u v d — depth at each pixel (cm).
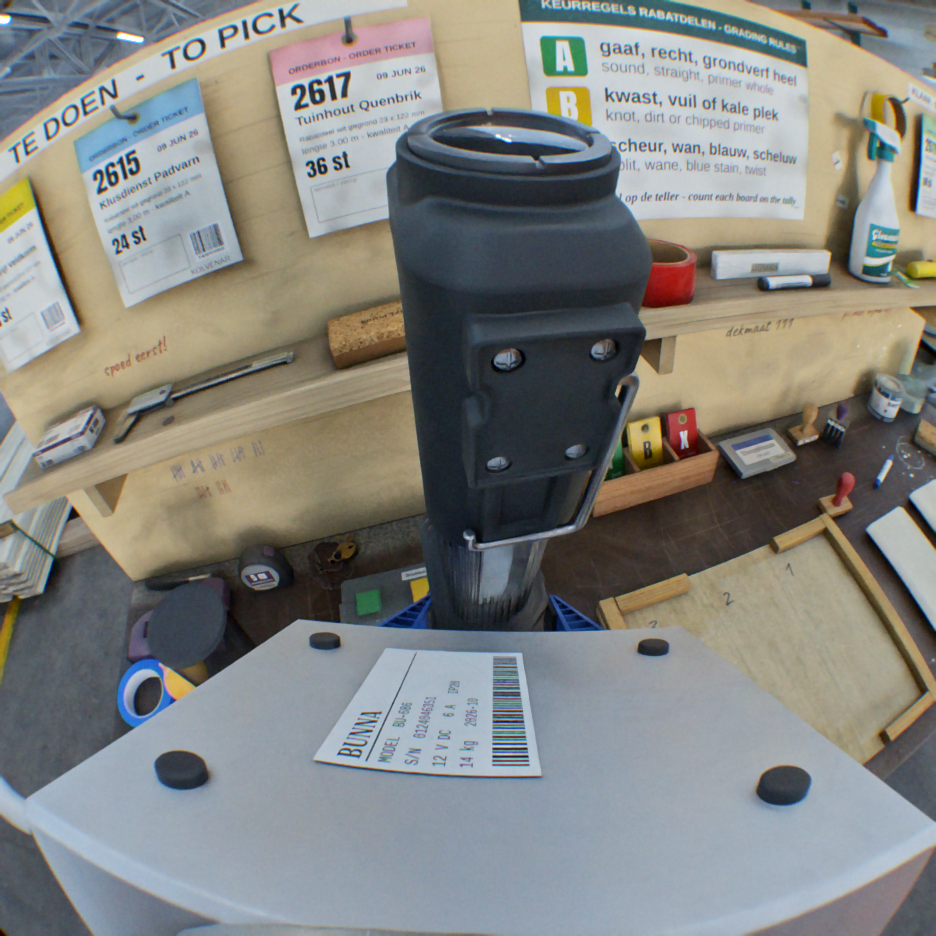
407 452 68.3
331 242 47.4
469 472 8.9
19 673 147.0
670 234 54.8
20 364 40.2
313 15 29.8
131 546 66.6
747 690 6.3
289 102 34.2
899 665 44.0
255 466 63.5
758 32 35.1
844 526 63.2
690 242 55.9
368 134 38.5
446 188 6.4
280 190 42.0
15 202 28.3
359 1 29.8
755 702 5.9
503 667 8.1
